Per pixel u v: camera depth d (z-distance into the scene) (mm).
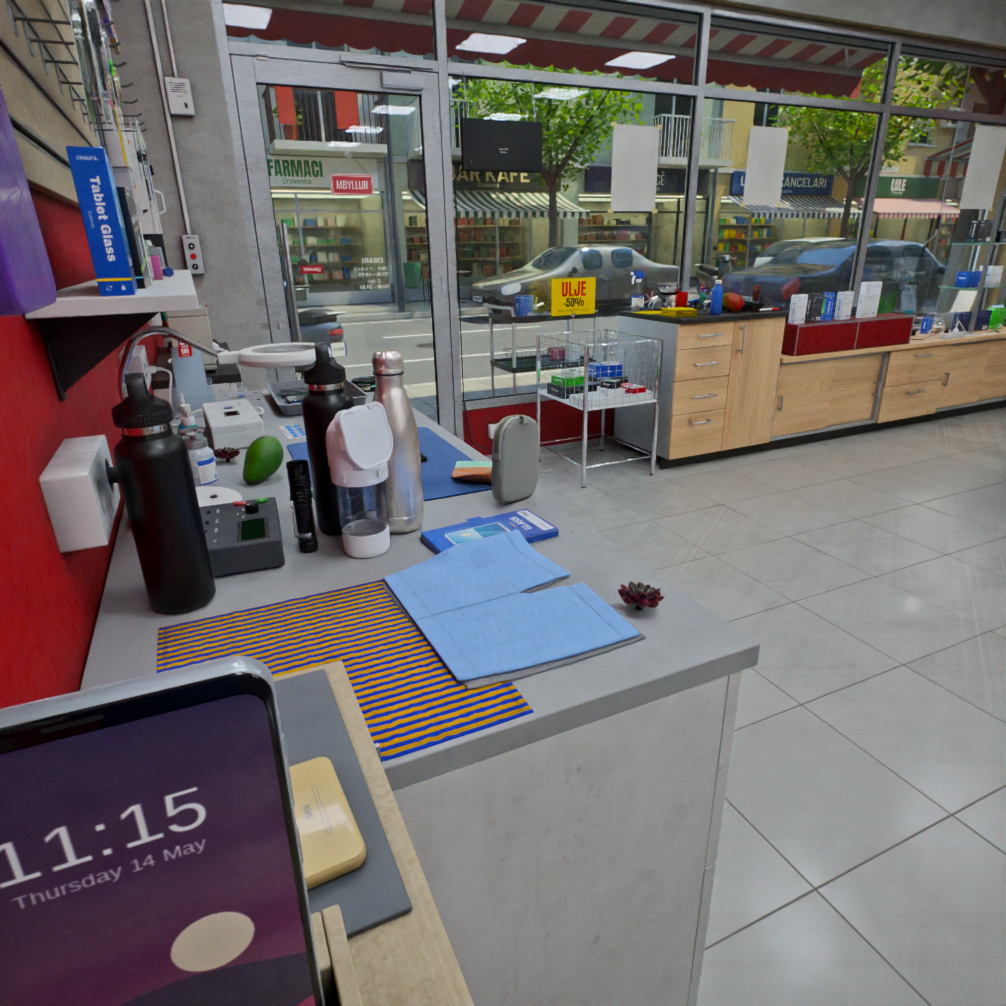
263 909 168
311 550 910
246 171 3131
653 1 3682
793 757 1757
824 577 2692
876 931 1312
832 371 4298
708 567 2793
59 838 140
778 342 3986
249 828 159
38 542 601
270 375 3474
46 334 760
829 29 4215
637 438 4185
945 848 1487
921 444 4406
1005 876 1419
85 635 706
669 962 822
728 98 4078
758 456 4223
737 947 1287
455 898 619
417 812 564
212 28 2847
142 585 833
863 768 1716
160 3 2748
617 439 4568
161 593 748
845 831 1535
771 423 4185
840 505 3421
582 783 642
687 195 4199
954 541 2990
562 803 639
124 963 156
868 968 1245
